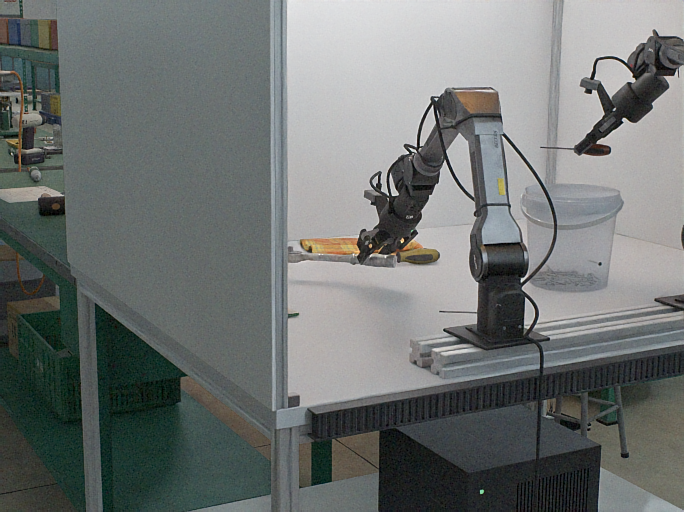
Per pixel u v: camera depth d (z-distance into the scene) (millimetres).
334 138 2913
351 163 2950
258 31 1583
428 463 2631
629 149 2963
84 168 2444
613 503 2929
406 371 1851
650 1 2848
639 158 2934
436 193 3089
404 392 1757
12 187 3996
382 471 2832
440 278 2506
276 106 1574
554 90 3185
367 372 1845
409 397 1735
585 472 2647
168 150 1958
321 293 2364
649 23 2858
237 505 2902
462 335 1892
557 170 3232
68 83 2496
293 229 2907
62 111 2564
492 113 1904
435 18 2986
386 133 2982
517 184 3211
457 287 2424
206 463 3323
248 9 1606
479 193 1884
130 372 2909
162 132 1977
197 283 1891
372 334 2064
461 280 2488
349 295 2349
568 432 2733
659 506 2913
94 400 2697
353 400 1719
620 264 2660
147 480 3200
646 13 2864
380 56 2931
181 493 3114
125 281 2252
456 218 3135
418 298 2328
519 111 3167
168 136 1951
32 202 3684
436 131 2072
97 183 2365
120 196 2230
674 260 2707
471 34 3047
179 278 1968
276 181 1596
